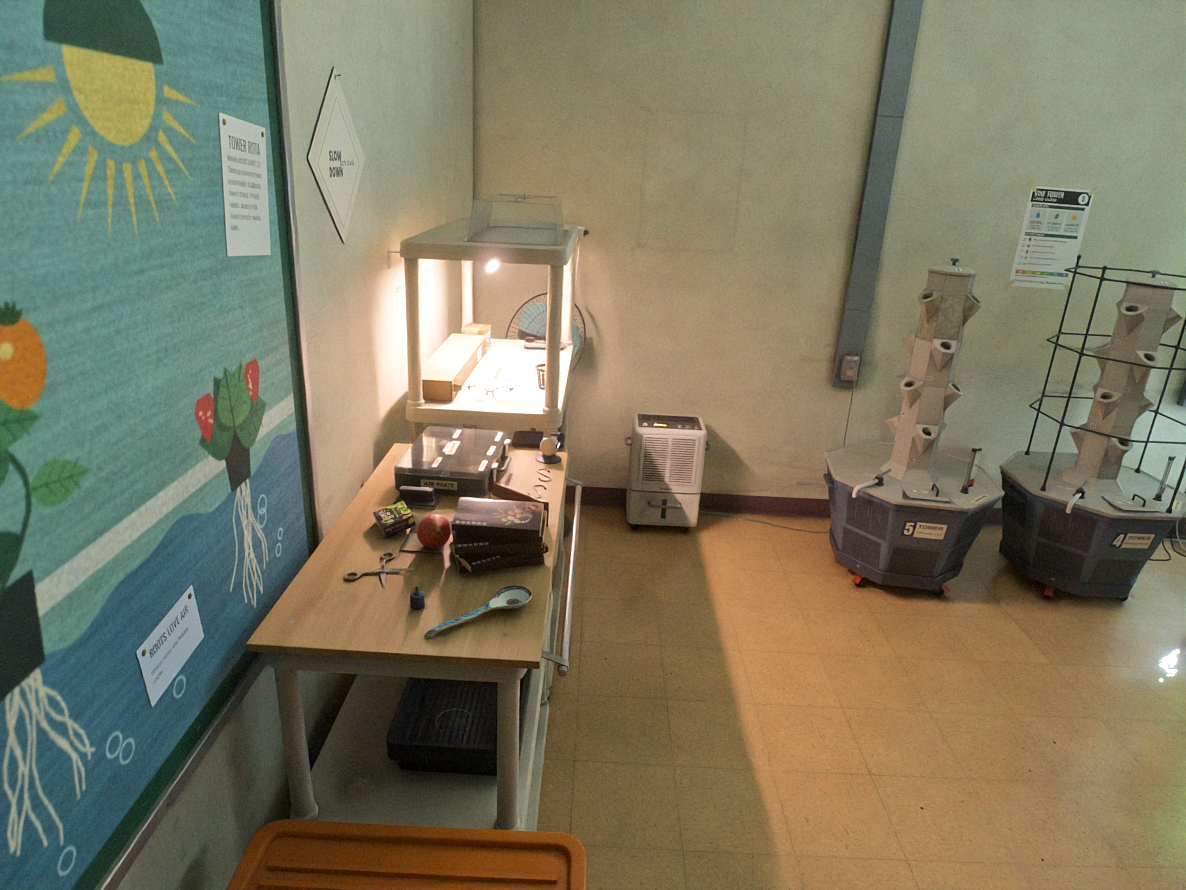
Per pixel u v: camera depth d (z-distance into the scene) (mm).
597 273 3561
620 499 3970
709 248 3508
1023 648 2927
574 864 1207
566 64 3246
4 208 724
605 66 3245
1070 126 3279
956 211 3421
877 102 3254
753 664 2761
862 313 3553
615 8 3164
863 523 3166
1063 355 3645
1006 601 3255
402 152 2212
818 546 3661
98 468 892
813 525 3876
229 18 1134
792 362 3691
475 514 1510
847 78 3237
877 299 3572
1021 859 1997
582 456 3893
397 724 1558
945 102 3260
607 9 3166
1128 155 3314
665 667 2721
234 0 1145
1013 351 3644
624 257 3532
